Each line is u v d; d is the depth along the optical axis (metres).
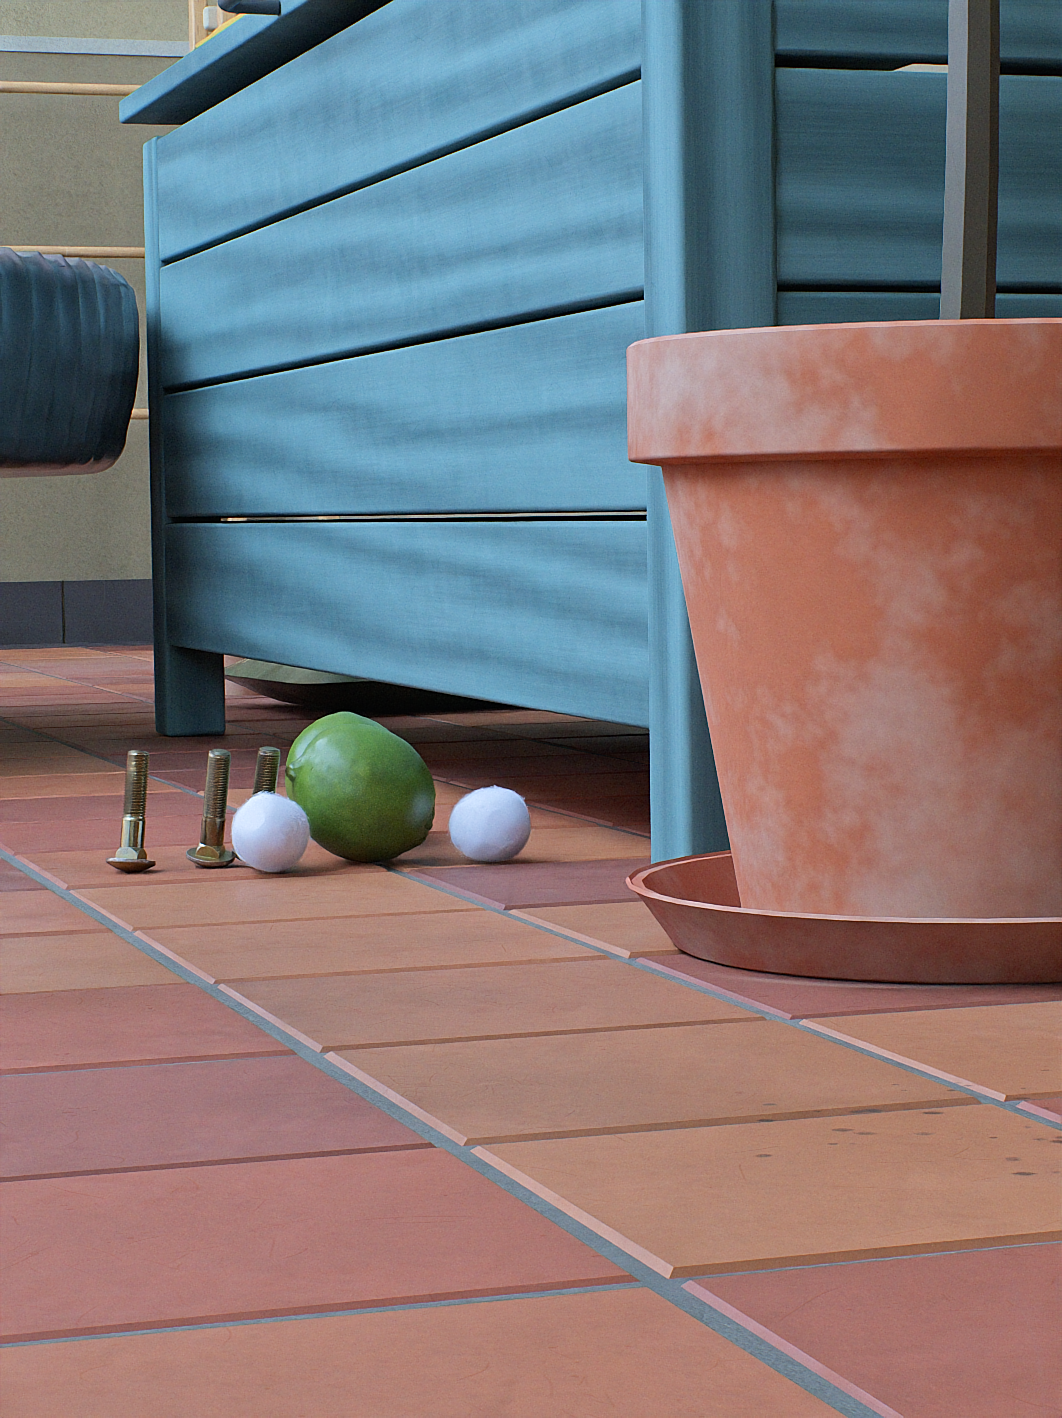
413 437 1.687
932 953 1.062
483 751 2.155
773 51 1.303
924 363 1.043
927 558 1.065
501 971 1.120
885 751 1.086
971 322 1.040
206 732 2.342
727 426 1.082
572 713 1.448
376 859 1.463
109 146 4.125
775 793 1.120
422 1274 0.675
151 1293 0.662
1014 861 1.086
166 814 1.729
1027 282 1.348
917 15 1.324
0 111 4.077
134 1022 1.017
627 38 1.349
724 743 1.147
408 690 2.557
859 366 1.050
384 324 1.732
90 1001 1.061
